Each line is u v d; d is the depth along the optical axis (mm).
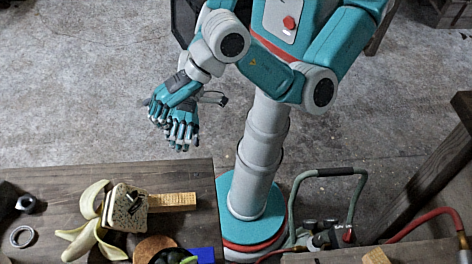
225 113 2076
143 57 2257
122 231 690
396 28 2720
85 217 694
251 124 1171
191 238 723
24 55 2158
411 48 2604
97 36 2318
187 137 692
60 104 1985
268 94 628
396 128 2155
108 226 659
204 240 723
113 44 2293
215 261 702
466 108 1029
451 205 1235
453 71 2510
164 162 814
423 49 2612
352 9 684
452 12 2669
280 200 1628
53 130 1886
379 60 2490
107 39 2313
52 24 2335
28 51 2180
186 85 568
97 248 692
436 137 2150
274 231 1542
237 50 547
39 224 705
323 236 1354
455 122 2236
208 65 550
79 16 2407
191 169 811
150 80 2156
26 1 2434
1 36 2226
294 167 1920
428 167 1235
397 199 1411
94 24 2379
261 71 591
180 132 691
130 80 2139
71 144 1851
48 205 729
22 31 2270
